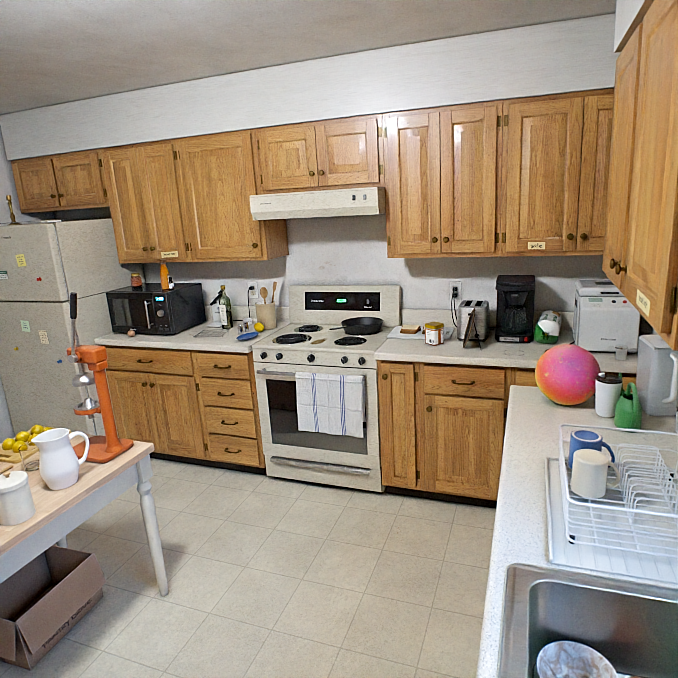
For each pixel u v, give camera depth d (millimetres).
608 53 2216
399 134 2625
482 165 2530
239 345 2948
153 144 3154
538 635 1050
